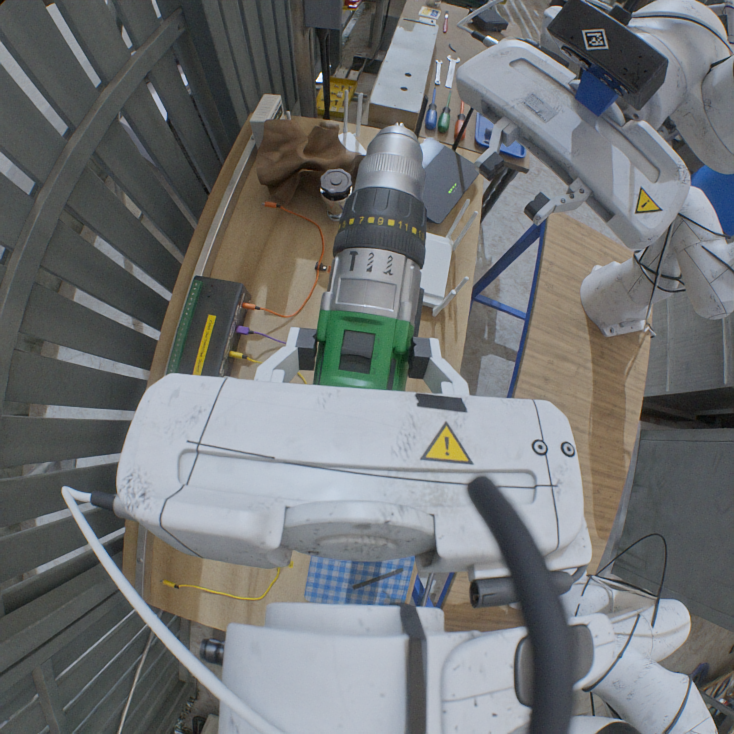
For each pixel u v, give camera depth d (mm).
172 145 715
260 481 128
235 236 748
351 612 87
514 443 146
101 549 98
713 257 409
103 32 329
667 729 182
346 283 193
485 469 137
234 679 72
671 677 242
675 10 119
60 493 570
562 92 196
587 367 760
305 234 760
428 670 70
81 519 108
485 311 1616
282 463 134
